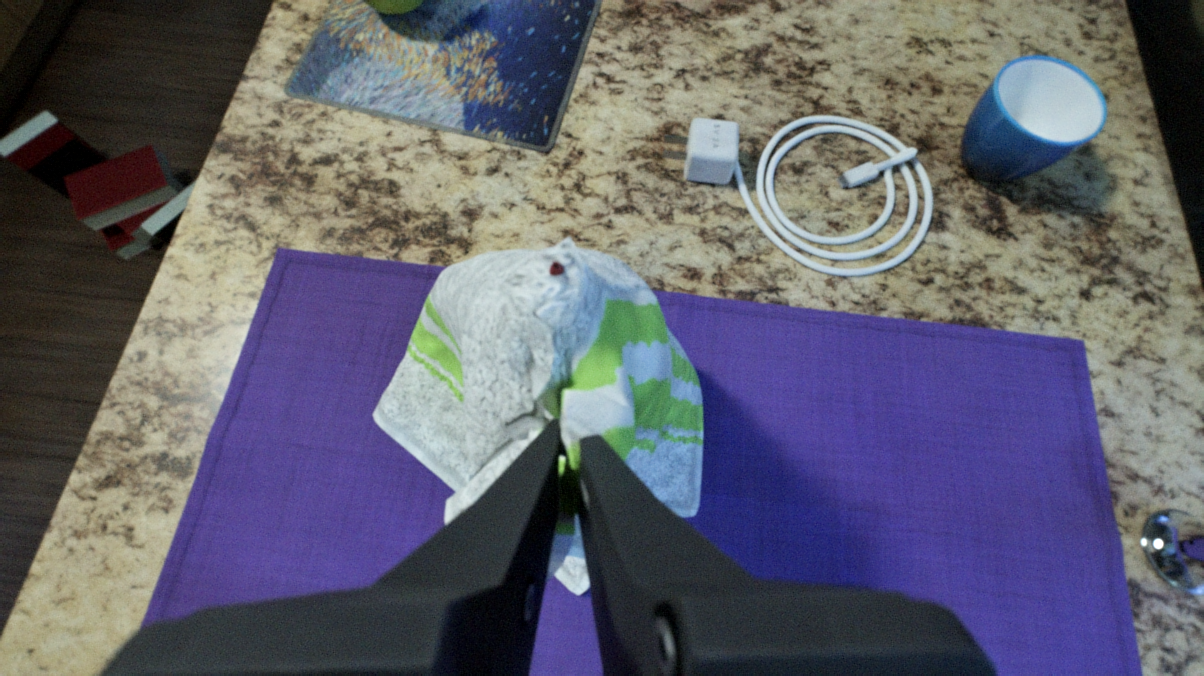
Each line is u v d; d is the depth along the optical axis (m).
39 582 0.279
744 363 0.329
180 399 0.312
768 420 0.318
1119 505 0.310
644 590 0.064
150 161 1.278
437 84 0.390
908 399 0.325
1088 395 0.329
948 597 0.290
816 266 0.349
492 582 0.069
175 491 0.295
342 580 0.283
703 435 0.314
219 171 0.362
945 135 0.392
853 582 0.291
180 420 0.308
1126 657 0.283
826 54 0.413
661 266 0.350
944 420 0.321
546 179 0.368
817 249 0.353
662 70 0.403
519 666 0.085
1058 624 0.287
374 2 0.376
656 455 0.286
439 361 0.310
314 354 0.322
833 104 0.398
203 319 0.328
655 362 0.142
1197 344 0.344
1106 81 0.414
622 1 0.424
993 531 0.300
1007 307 0.348
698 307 0.339
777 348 0.333
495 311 0.132
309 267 0.340
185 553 0.284
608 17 0.418
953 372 0.331
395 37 0.403
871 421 0.320
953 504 0.305
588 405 0.118
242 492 0.295
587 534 0.105
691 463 0.301
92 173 1.263
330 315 0.330
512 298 0.115
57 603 0.276
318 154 0.369
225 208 0.353
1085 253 0.363
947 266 0.357
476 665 0.060
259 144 0.370
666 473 0.293
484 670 0.063
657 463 0.288
